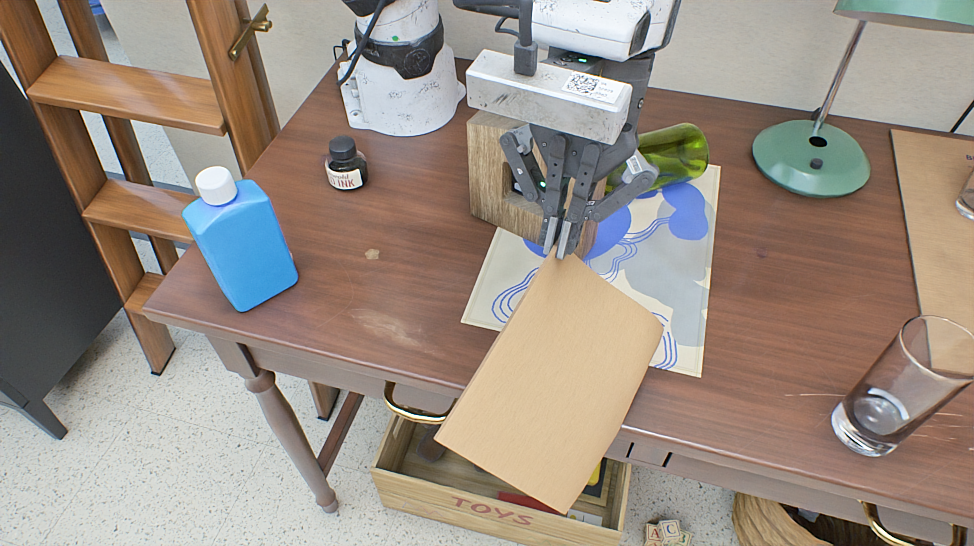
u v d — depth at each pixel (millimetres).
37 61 1034
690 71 988
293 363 829
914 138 912
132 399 1511
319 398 1420
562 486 570
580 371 566
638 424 640
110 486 1378
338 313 732
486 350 698
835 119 949
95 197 1215
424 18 827
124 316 1666
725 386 667
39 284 1295
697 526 1312
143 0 1181
